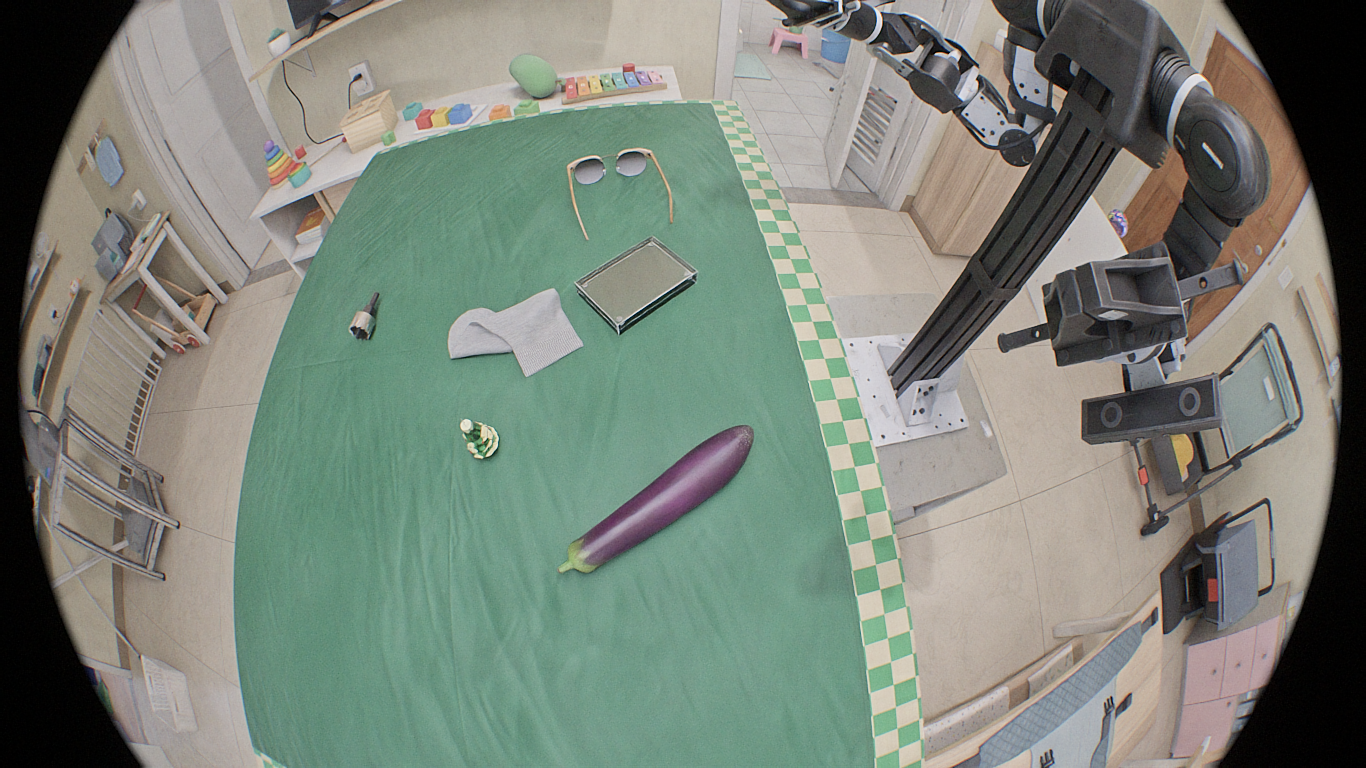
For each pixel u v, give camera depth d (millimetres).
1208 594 503
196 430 1072
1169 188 987
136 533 565
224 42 686
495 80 1081
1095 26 141
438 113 908
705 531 407
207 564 809
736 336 518
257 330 1348
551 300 513
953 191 1390
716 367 496
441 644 333
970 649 883
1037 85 298
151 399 1095
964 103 389
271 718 225
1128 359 140
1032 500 1101
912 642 347
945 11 930
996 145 393
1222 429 648
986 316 508
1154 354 134
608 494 422
